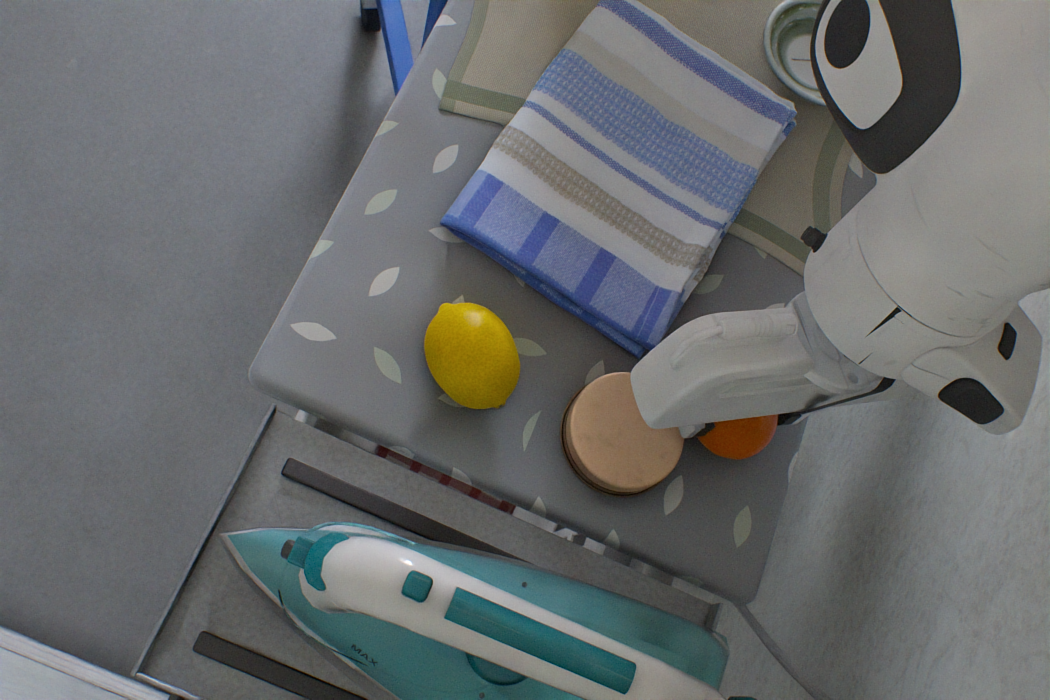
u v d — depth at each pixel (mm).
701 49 717
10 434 1376
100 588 1344
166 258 1504
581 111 685
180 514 1397
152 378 1445
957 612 693
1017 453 706
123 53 1588
